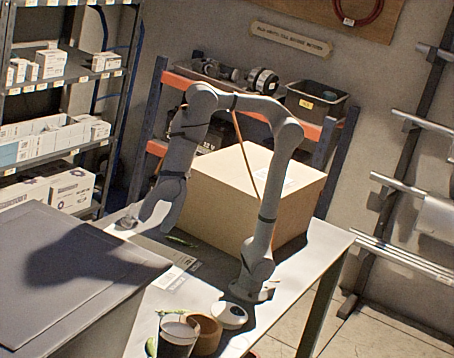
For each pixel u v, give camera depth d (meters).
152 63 4.222
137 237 1.997
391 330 3.664
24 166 3.213
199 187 2.040
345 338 3.488
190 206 2.075
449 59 3.331
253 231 1.978
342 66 3.693
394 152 3.666
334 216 3.899
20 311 1.142
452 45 3.421
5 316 1.121
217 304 1.728
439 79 3.445
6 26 2.778
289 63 3.824
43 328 1.115
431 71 3.424
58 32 3.801
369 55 3.616
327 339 3.442
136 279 1.320
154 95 3.729
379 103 3.646
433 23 3.439
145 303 1.702
